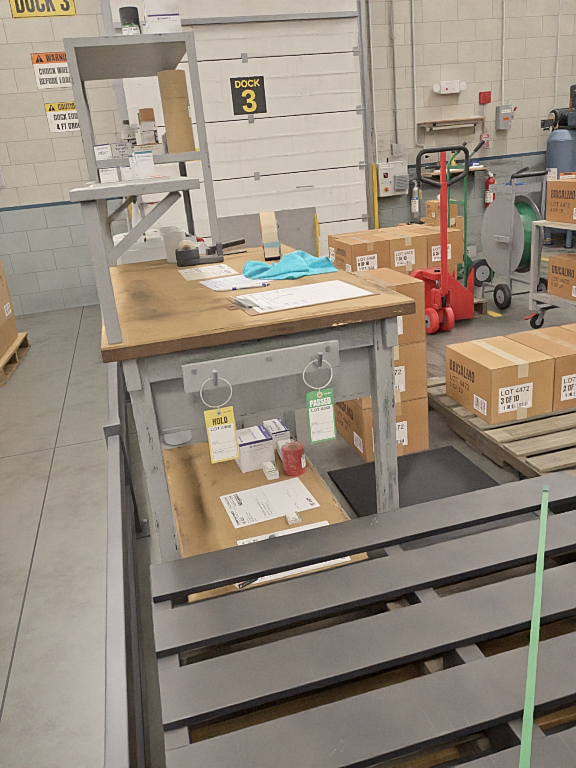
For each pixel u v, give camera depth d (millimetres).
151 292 1785
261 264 1925
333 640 1102
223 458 1362
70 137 6092
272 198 6693
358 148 6766
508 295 4843
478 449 2738
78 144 6128
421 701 965
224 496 2144
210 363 1320
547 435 2575
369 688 1302
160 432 1458
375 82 6680
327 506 2025
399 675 1326
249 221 6530
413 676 1320
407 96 6811
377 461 1600
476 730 922
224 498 2131
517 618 1111
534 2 6860
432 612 1145
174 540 1493
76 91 2244
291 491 2134
